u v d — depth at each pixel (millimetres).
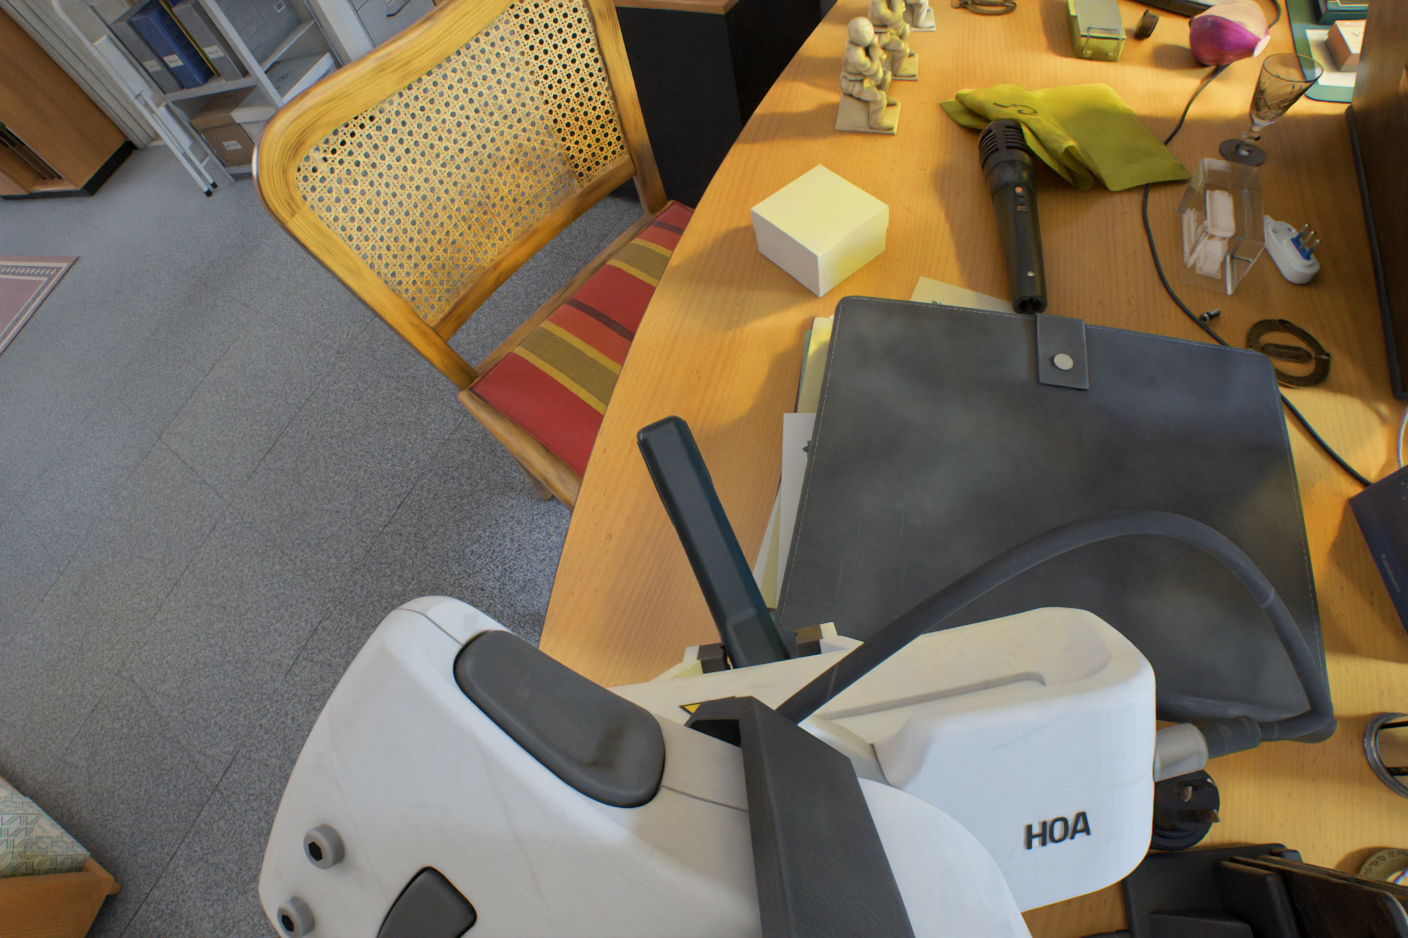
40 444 1959
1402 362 403
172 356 1970
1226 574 326
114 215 2662
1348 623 354
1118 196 552
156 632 1465
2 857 986
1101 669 134
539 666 95
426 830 78
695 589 467
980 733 125
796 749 90
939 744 126
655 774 82
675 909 67
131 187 2762
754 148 670
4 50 2380
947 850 87
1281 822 317
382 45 702
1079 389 400
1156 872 314
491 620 99
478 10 745
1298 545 324
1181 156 561
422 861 78
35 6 2368
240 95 2136
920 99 663
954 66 683
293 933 85
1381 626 349
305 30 1964
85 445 1883
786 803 74
